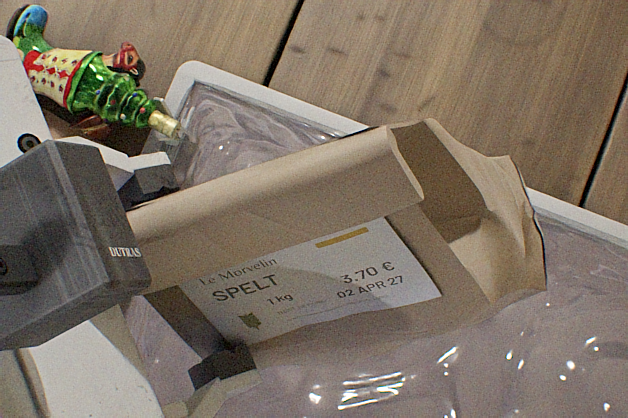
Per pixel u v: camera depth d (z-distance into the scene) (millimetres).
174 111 911
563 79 926
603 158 916
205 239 365
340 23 933
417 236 387
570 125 919
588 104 923
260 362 441
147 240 365
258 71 925
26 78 408
